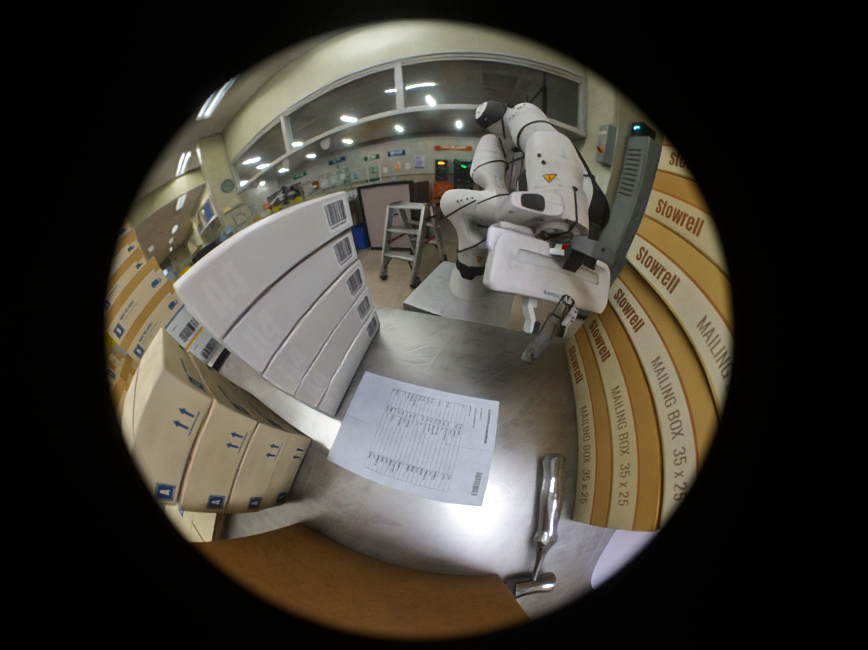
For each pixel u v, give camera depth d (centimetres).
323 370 21.3
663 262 6.2
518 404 24.5
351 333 26.9
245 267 8.8
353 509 15.1
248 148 99.6
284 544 6.0
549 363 28.8
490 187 36.5
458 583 5.8
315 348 19.3
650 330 9.4
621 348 14.3
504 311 60.3
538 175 13.6
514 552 8.8
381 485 17.9
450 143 423.3
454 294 67.2
